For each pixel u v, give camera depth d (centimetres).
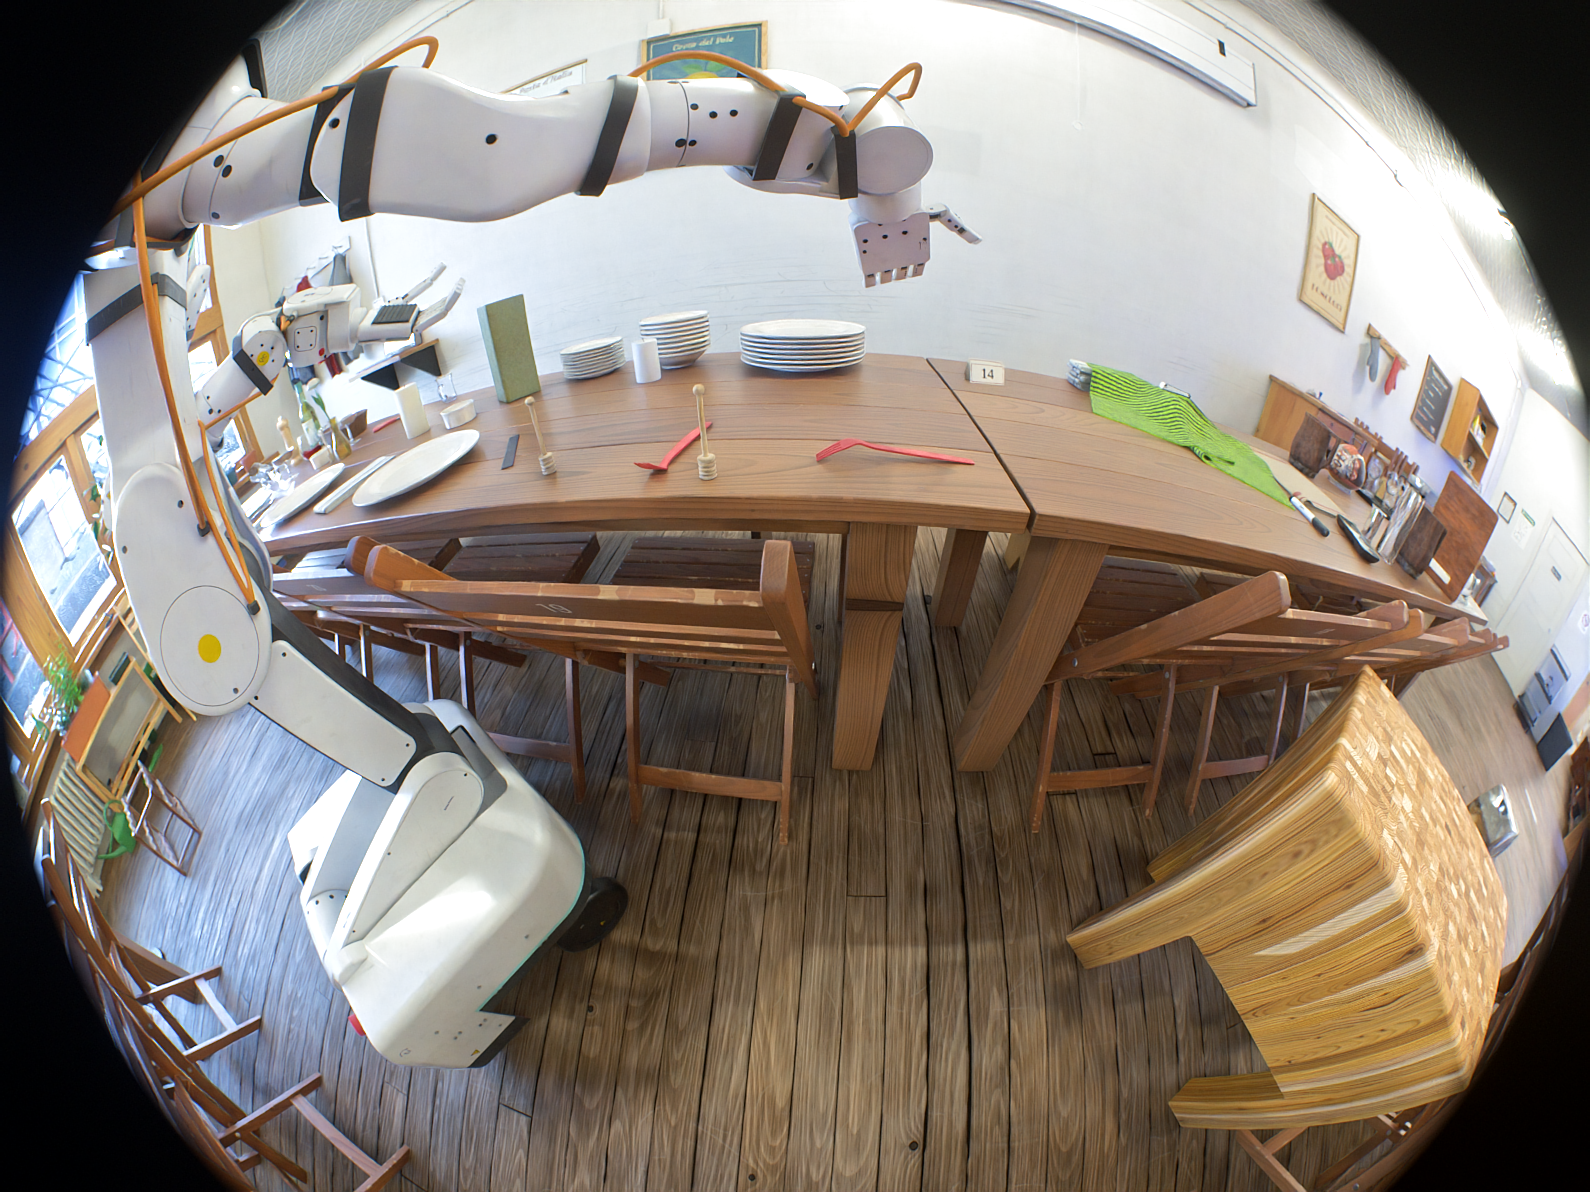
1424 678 108.0
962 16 65.3
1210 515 50.4
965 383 85.9
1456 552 37.1
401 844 45.3
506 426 74.0
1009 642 79.3
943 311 173.2
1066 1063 54.3
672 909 82.5
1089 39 57.1
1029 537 144.8
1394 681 85.3
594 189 19.2
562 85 88.6
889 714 119.2
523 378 87.9
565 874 60.0
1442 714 87.0
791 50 88.0
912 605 149.7
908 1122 50.3
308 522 54.9
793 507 48.7
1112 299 153.1
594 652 80.4
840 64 92.9
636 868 88.5
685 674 128.7
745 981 72.4
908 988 70.9
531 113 11.5
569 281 164.7
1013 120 102.4
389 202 10.5
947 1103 52.5
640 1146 44.5
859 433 61.0
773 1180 41.6
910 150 23.4
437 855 51.6
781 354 83.8
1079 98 84.9
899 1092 55.2
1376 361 103.9
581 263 158.9
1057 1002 64.6
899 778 105.7
